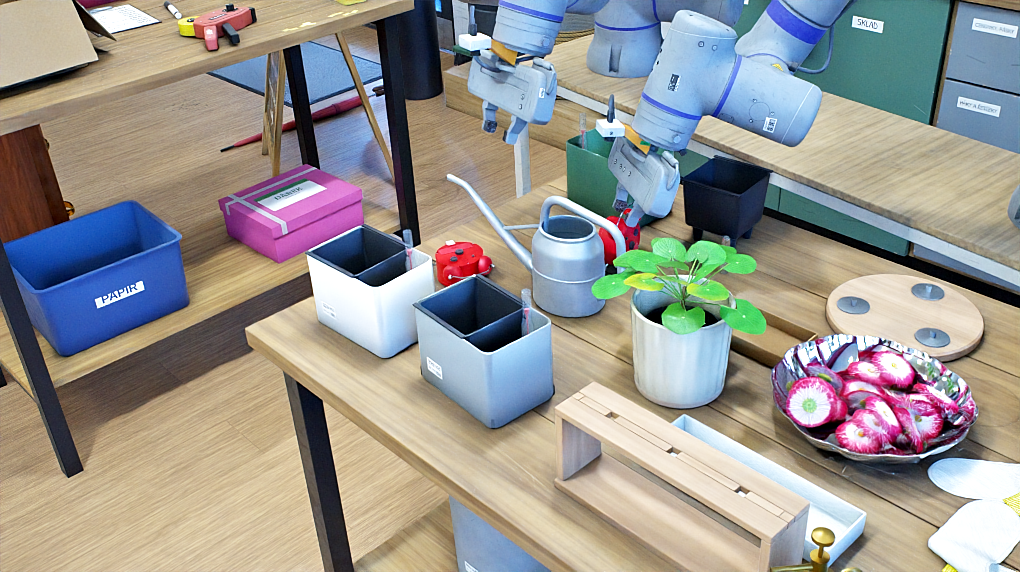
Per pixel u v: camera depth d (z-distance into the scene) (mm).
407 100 4447
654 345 1319
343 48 3402
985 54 2542
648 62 2387
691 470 1085
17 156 2839
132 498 2373
